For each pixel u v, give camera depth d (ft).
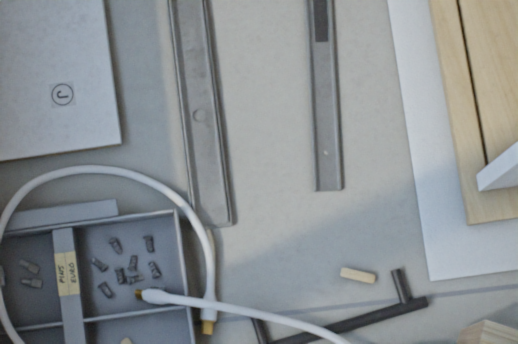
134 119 3.683
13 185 3.646
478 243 3.642
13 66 3.649
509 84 3.661
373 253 3.639
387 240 3.645
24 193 3.550
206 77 3.691
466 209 3.622
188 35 3.709
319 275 3.626
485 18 3.689
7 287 3.589
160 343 3.575
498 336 3.250
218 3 3.740
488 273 3.632
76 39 3.665
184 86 3.686
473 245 3.641
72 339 3.493
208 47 3.716
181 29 3.711
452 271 3.628
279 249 3.635
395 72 3.720
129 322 3.582
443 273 3.627
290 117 3.693
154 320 3.584
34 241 3.610
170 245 3.617
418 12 3.741
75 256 3.531
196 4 3.724
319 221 3.650
